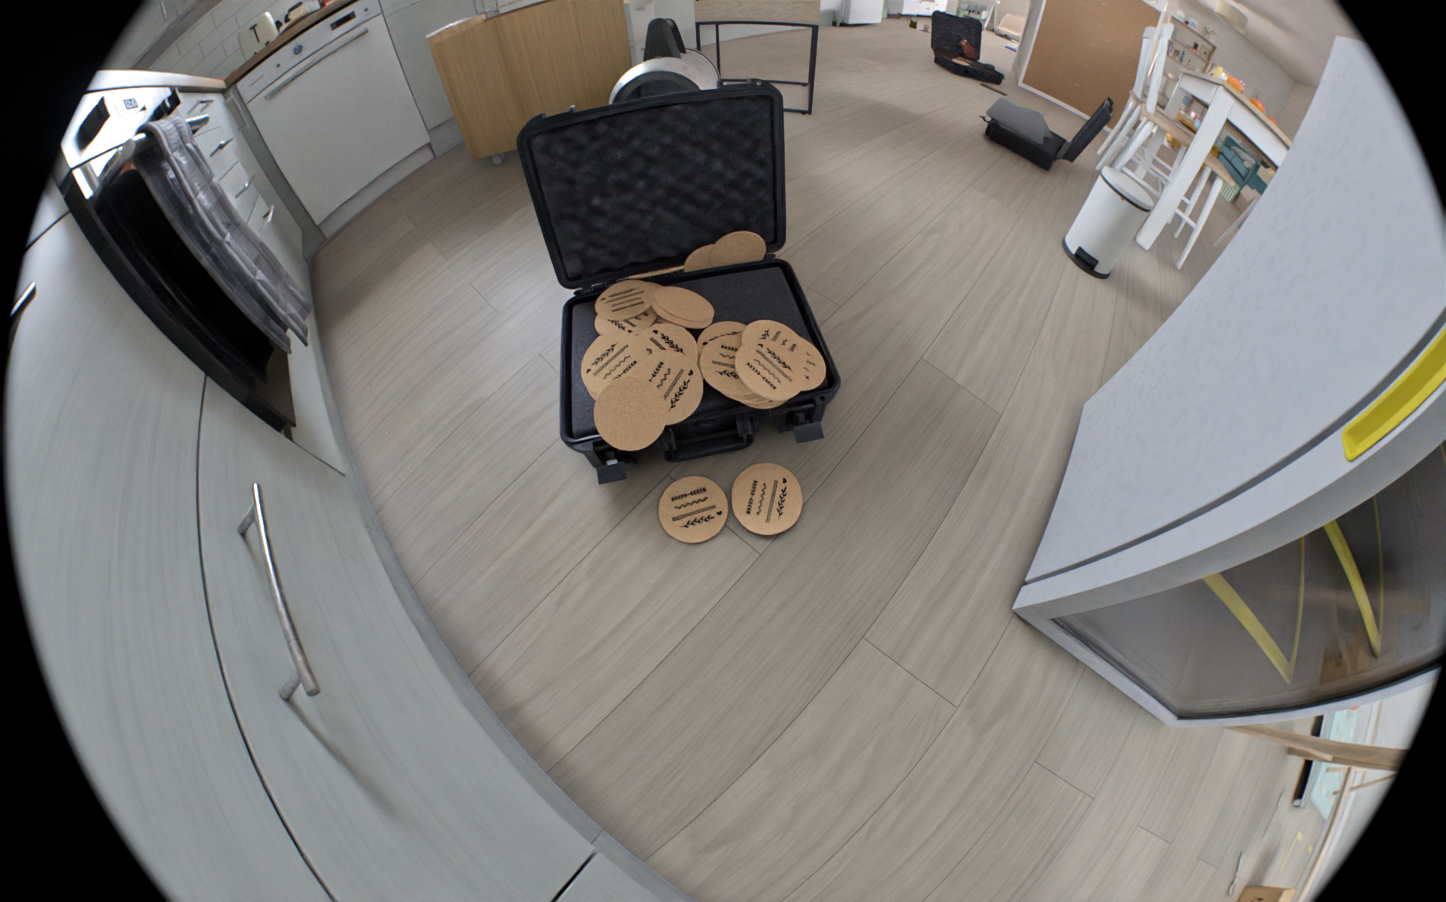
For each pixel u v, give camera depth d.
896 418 0.669
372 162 1.032
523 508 0.604
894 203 0.962
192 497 0.137
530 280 0.840
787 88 1.401
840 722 0.465
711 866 0.368
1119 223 0.724
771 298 0.688
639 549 0.578
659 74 0.610
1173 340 0.393
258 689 0.116
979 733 0.440
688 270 0.716
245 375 0.272
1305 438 0.116
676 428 0.588
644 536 0.586
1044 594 0.444
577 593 0.547
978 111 1.433
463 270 0.879
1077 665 0.467
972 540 0.573
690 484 0.618
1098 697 0.435
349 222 1.137
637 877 0.330
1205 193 1.620
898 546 0.574
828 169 1.038
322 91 0.655
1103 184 0.709
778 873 0.362
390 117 0.967
